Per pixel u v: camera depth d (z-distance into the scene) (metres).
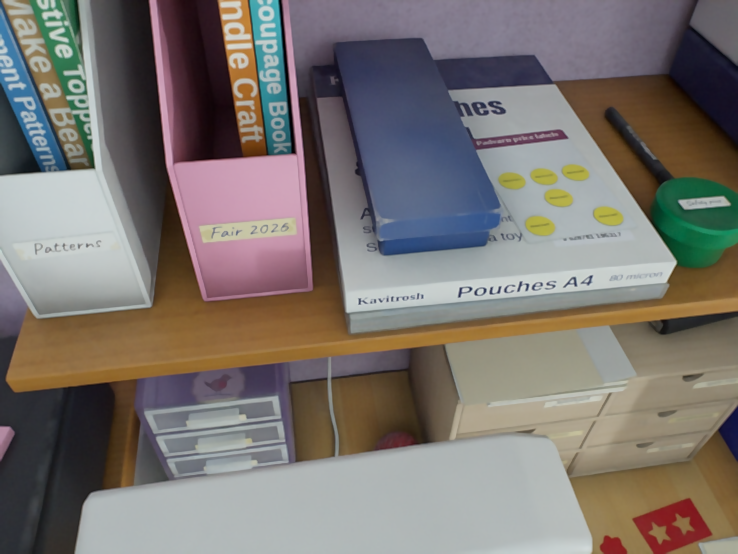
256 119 0.360
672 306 0.407
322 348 0.382
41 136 0.352
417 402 0.864
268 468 0.343
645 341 0.685
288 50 0.329
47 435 0.546
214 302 0.402
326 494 0.330
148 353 0.373
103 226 0.344
